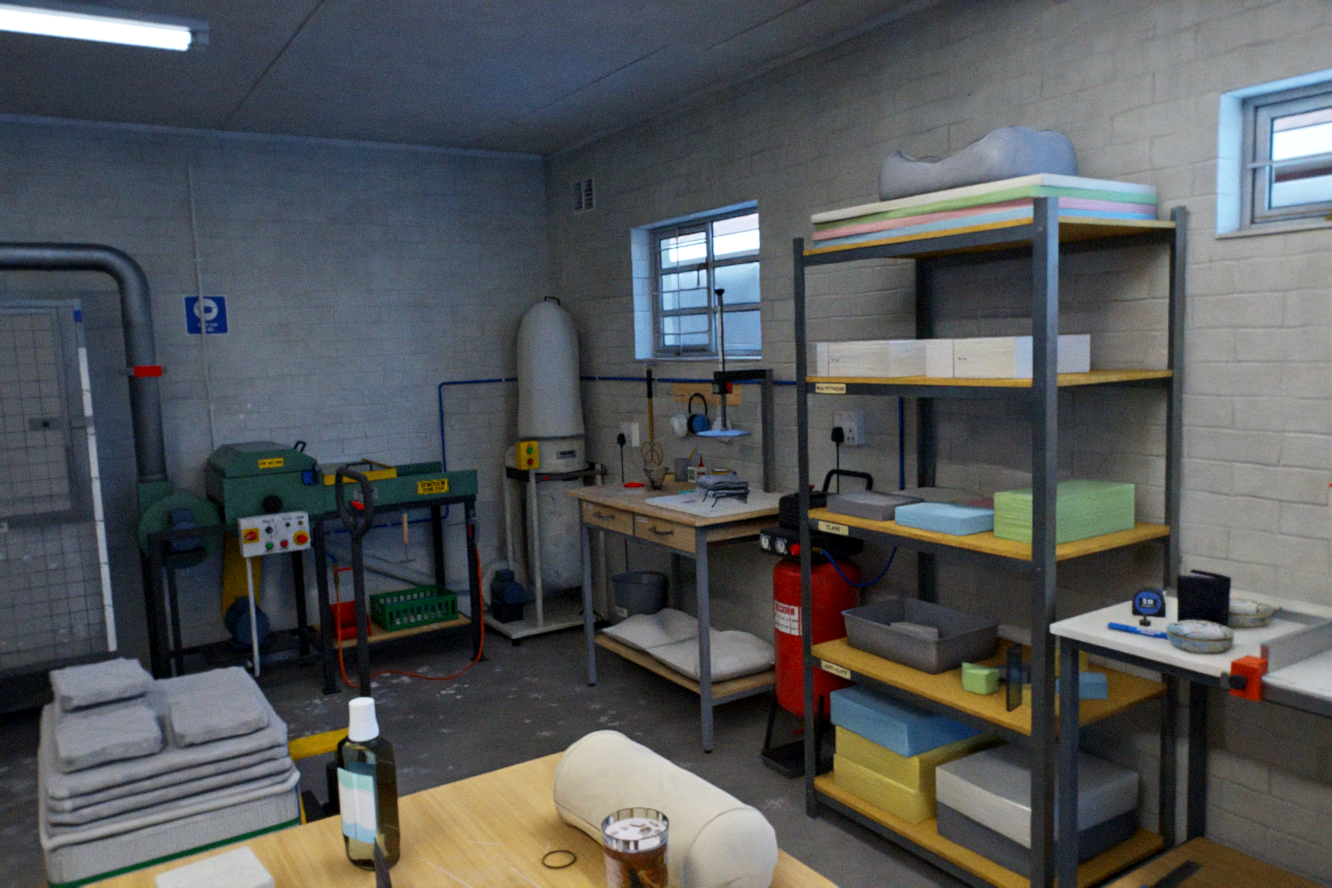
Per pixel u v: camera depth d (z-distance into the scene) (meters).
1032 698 2.415
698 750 3.749
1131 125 2.676
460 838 1.353
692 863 1.117
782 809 3.256
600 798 1.272
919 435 3.359
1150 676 2.778
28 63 3.558
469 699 4.384
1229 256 2.490
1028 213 2.333
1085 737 2.974
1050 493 2.338
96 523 3.885
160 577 4.113
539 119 4.739
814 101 3.712
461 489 4.804
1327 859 2.426
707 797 1.193
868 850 2.978
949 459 3.320
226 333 4.811
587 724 4.045
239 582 4.815
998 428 3.139
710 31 3.483
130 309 4.172
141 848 2.330
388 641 4.662
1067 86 2.825
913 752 2.875
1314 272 2.330
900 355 2.780
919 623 3.236
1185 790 2.721
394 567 5.252
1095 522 2.558
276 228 4.900
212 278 4.761
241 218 4.810
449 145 5.266
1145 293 2.686
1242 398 2.496
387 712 4.264
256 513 4.298
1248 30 2.403
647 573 4.969
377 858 1.190
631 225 4.900
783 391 4.024
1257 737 2.542
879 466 3.601
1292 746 2.471
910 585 3.526
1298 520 2.411
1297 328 2.372
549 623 5.266
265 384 4.926
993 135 2.514
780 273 3.971
